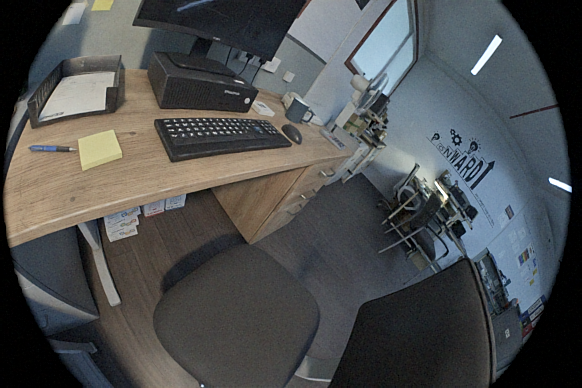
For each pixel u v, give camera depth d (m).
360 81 1.116
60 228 0.102
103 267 0.482
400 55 1.772
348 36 0.988
